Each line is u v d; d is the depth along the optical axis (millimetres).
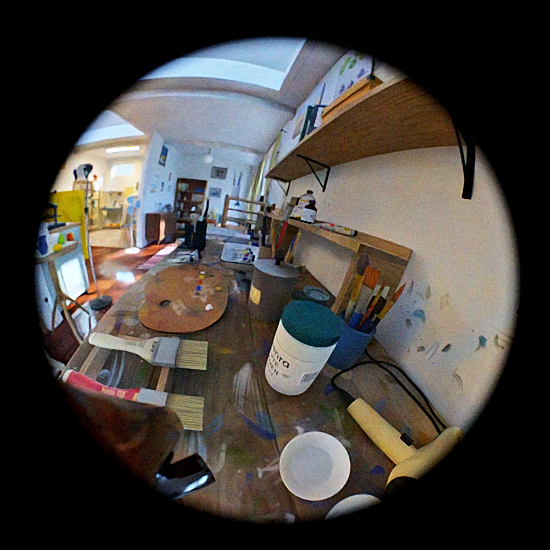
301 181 1095
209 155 3156
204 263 618
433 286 277
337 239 333
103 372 138
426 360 260
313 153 608
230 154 3672
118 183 3484
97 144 1676
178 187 4122
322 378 259
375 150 397
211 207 4946
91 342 138
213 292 433
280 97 1178
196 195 4407
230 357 262
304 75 762
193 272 512
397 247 353
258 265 355
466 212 188
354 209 566
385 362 302
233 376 229
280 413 187
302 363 183
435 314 264
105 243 2613
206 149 3317
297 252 1064
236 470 103
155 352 176
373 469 104
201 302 377
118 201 3759
